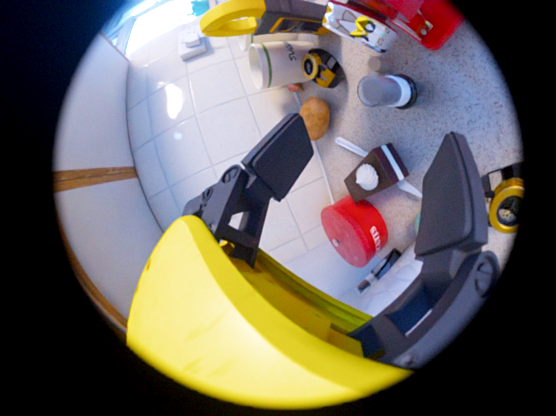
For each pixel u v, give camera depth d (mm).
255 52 201
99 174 93
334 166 331
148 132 231
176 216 274
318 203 398
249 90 312
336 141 267
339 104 223
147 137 231
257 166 50
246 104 314
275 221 361
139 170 228
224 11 63
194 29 201
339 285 494
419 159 122
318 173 390
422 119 99
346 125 233
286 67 190
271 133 57
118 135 160
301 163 74
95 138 81
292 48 173
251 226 58
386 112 144
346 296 503
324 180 398
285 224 370
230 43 273
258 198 58
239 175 50
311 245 404
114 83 110
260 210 62
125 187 169
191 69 250
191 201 66
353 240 220
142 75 188
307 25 118
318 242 412
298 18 99
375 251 204
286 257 380
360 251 206
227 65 283
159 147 248
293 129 61
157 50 187
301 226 387
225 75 286
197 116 277
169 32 184
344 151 271
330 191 402
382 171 134
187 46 203
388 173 129
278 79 208
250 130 323
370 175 142
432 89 71
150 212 238
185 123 268
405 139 133
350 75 166
